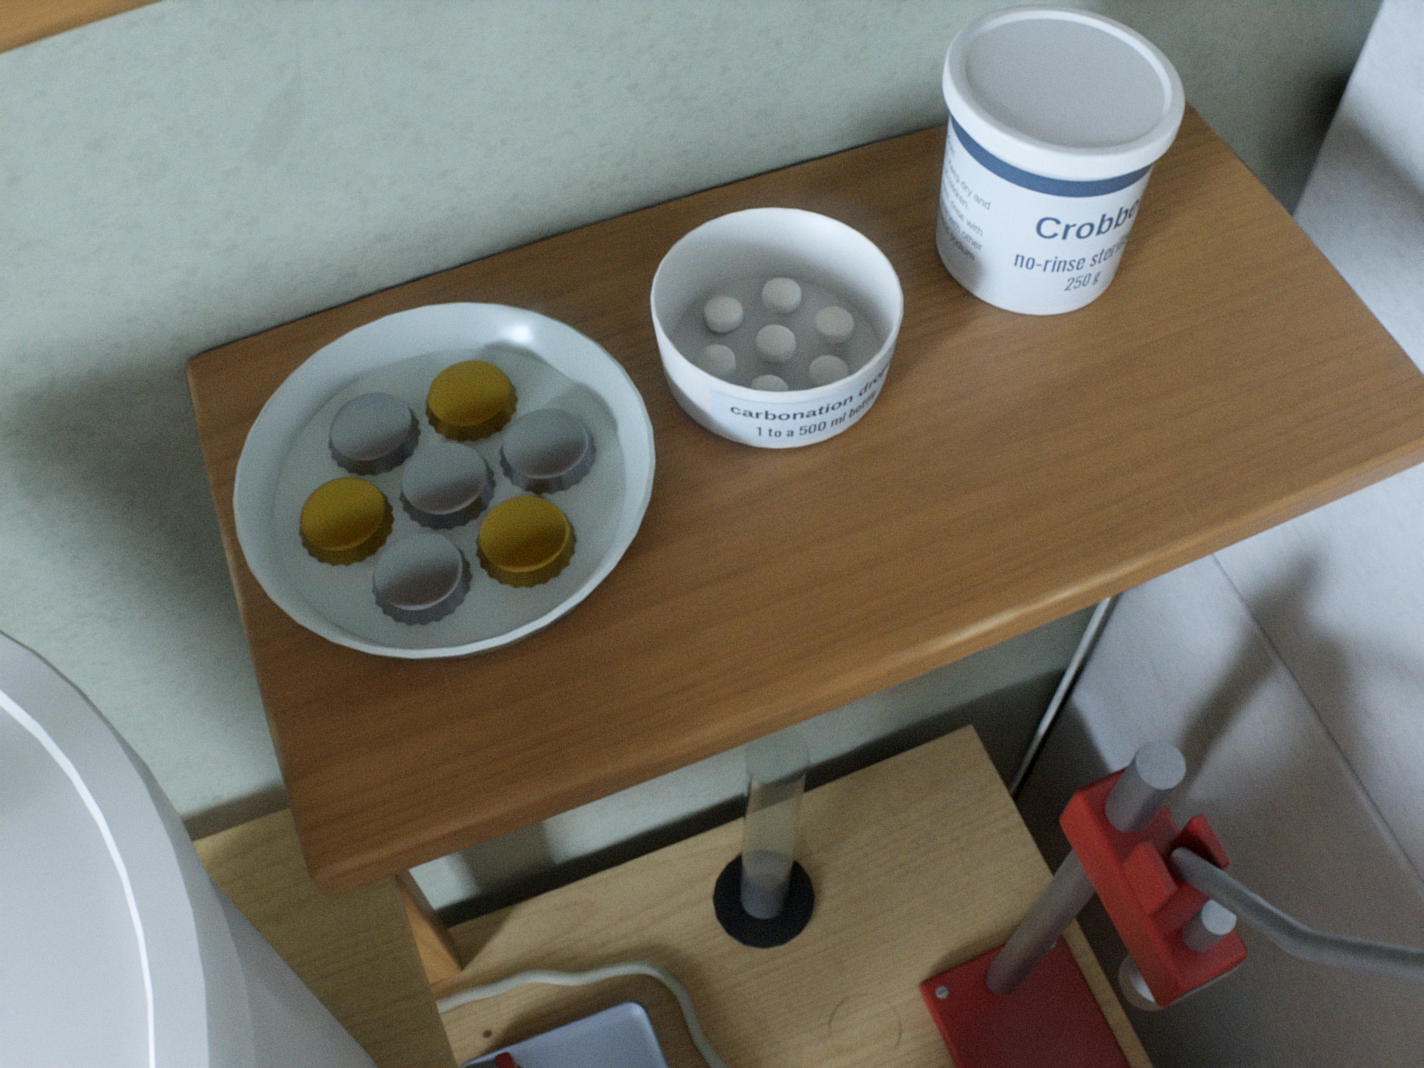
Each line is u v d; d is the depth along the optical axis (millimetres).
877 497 454
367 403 466
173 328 486
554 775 404
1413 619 683
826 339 480
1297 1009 928
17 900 343
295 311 505
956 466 460
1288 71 615
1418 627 681
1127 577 442
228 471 466
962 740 1106
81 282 451
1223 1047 1067
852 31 498
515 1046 961
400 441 458
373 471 458
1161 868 631
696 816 1109
